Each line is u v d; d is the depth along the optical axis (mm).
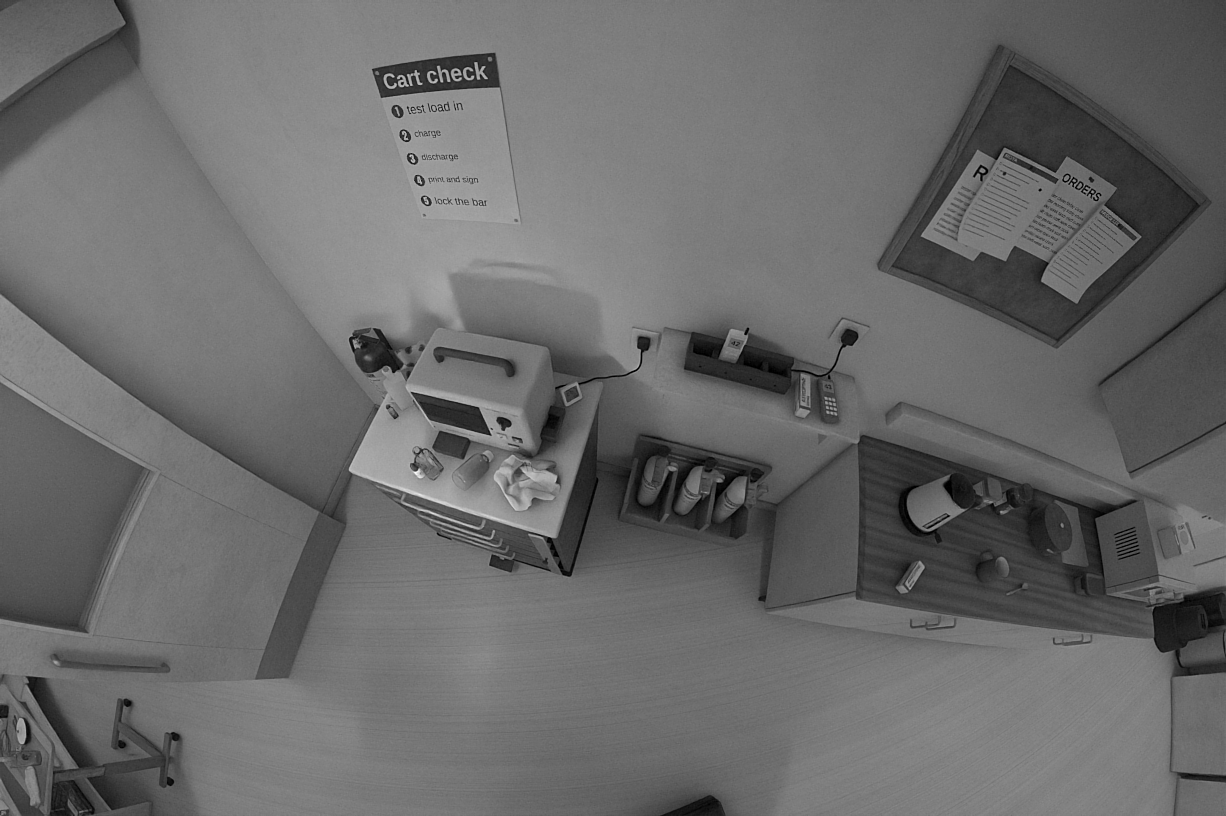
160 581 984
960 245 573
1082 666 1349
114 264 736
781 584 1629
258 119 733
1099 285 445
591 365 1402
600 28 494
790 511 1760
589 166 754
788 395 1012
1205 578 927
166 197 824
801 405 951
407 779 1502
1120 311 455
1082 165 316
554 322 1253
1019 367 736
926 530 1038
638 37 494
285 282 1409
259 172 902
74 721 1385
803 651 1708
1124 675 1218
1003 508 1028
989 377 813
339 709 1648
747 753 1512
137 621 884
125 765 1080
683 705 1645
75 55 345
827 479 1456
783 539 1755
